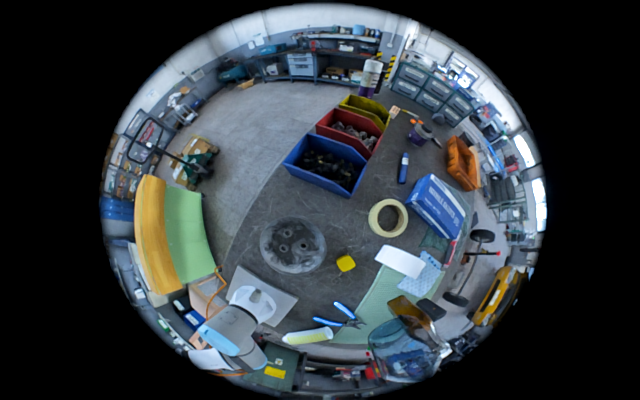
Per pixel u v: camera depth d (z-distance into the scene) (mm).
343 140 282
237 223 1119
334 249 280
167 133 1332
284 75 1511
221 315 107
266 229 256
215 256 1041
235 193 1180
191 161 933
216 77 1363
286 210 298
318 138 261
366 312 237
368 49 607
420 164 322
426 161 325
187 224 784
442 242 271
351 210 297
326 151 306
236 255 275
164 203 535
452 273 245
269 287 246
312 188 308
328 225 291
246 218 295
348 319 235
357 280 263
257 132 1338
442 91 223
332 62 1218
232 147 1306
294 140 1290
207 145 1110
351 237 285
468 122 1655
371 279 262
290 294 251
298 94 1513
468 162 313
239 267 255
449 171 305
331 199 302
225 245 1072
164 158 1433
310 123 1343
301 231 277
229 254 275
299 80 1668
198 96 1458
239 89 1760
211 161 1280
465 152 310
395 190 305
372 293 251
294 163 292
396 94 413
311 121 1350
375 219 268
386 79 1117
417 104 402
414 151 331
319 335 186
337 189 262
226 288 251
